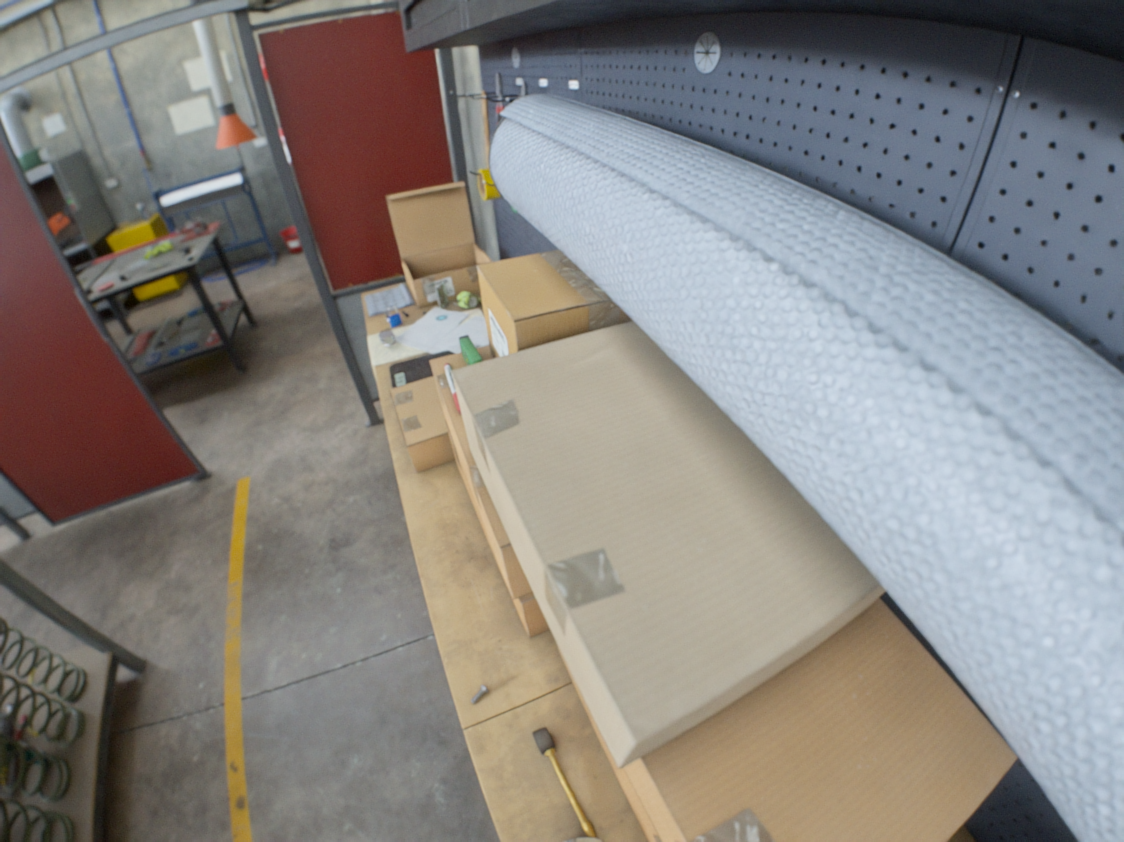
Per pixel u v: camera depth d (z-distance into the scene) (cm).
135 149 349.3
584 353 55.1
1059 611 15.3
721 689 26.6
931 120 32.0
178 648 151.4
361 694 144.1
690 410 46.8
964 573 19.6
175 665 146.0
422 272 171.5
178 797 110.8
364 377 230.8
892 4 24.9
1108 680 12.9
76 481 181.9
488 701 63.6
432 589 77.8
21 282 124.2
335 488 215.6
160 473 203.7
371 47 142.2
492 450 43.2
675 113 62.9
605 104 78.7
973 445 19.6
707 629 29.7
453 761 128.8
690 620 30.2
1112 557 13.9
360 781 122.7
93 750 101.4
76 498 186.6
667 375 51.4
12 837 72.2
